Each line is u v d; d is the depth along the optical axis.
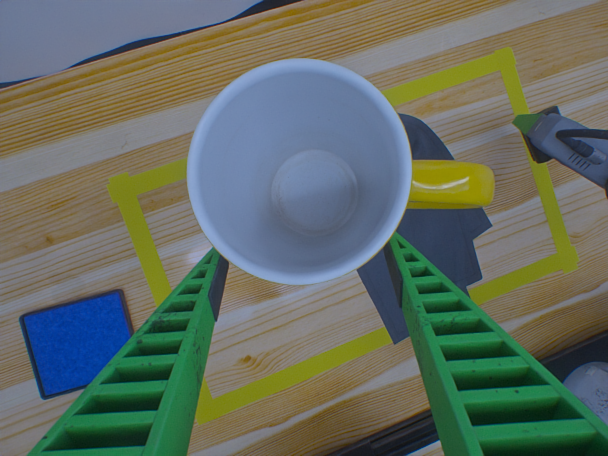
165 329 0.143
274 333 0.552
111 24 0.473
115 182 0.525
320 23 0.561
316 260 0.197
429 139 0.578
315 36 0.560
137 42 0.894
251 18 0.548
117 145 0.525
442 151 0.583
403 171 0.152
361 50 0.569
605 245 0.619
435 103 0.583
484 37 0.593
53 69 0.506
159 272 0.532
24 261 0.510
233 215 0.196
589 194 0.616
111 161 0.524
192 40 0.538
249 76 0.158
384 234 0.152
